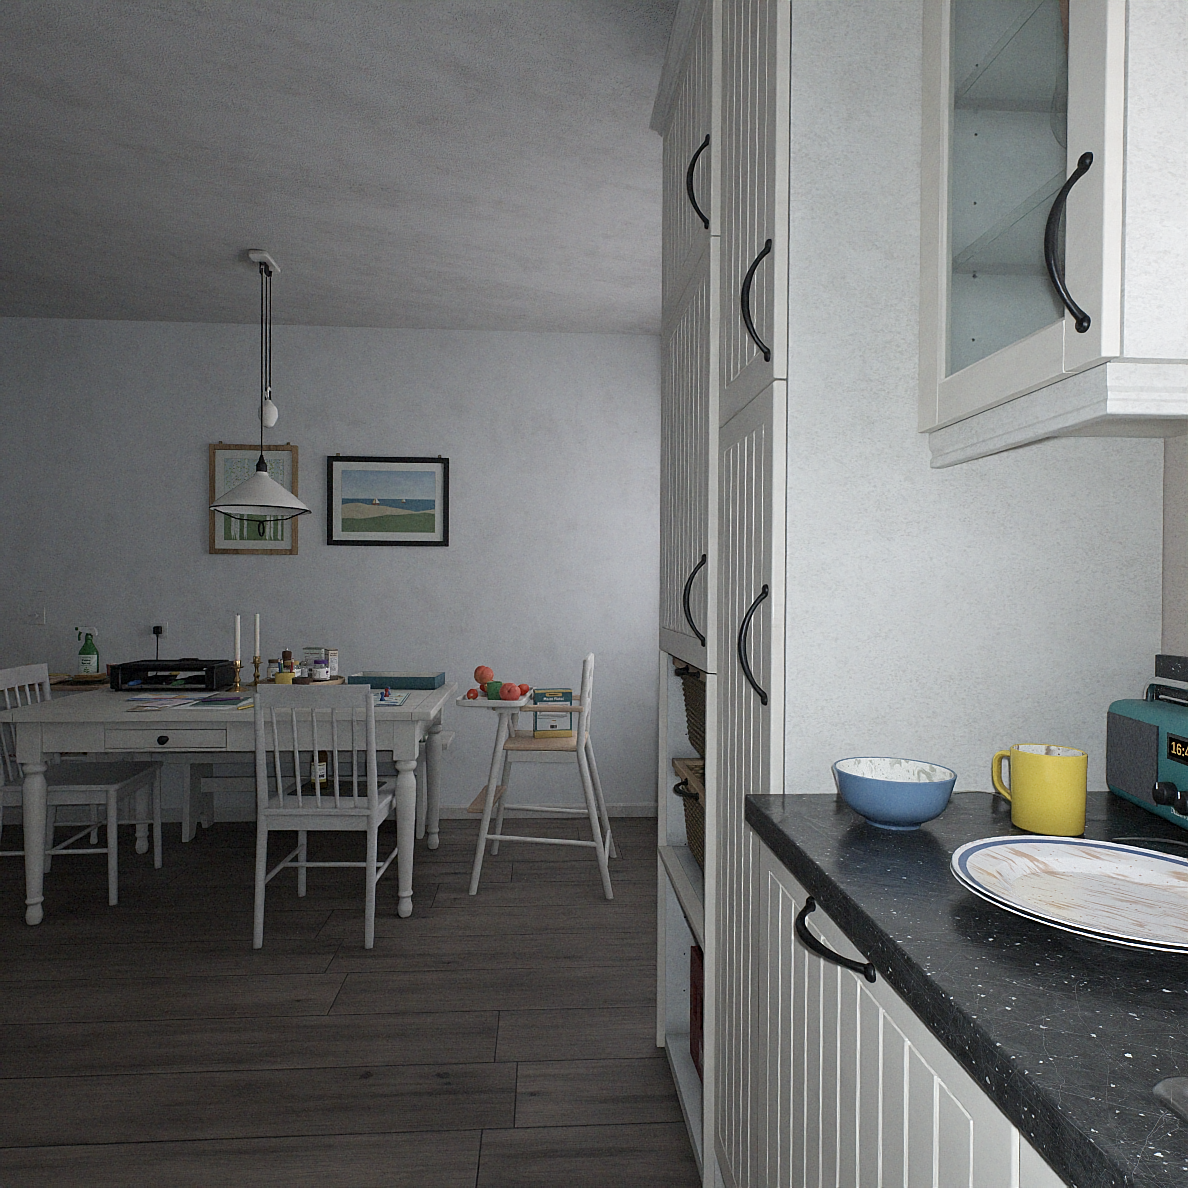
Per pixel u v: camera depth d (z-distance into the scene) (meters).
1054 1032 0.515
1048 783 0.926
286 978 2.406
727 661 1.376
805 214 1.113
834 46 1.113
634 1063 1.985
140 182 2.623
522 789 4.118
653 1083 1.906
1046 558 1.138
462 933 2.726
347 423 4.048
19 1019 2.175
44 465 3.959
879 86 1.118
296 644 4.041
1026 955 0.624
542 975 2.433
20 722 2.746
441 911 2.911
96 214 2.851
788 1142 0.976
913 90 1.121
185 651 4.008
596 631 4.135
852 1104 0.778
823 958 0.859
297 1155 1.659
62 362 3.961
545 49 1.963
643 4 1.811
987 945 0.641
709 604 1.463
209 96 2.162
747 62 1.269
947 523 1.129
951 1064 0.593
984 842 0.816
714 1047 1.470
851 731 1.123
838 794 1.113
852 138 1.116
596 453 4.128
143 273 3.382
